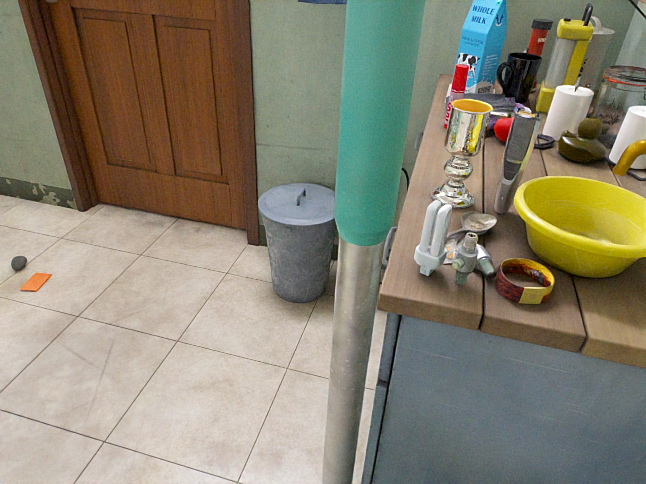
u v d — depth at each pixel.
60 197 2.333
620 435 0.637
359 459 1.321
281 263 1.734
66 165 2.195
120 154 2.202
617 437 0.640
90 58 1.984
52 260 2.007
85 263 1.998
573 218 0.741
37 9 1.861
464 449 0.738
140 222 2.272
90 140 2.200
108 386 1.491
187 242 2.149
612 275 0.642
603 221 0.721
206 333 1.693
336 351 0.299
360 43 0.193
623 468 0.667
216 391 1.490
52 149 2.182
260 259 2.063
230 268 2.006
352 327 0.281
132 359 1.584
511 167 0.731
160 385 1.501
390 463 0.809
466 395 0.675
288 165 1.891
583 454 0.674
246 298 1.853
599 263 0.614
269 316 1.775
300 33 1.606
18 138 2.202
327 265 1.796
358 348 0.291
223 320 1.749
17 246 2.079
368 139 0.212
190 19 1.781
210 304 1.818
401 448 0.779
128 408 1.430
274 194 1.736
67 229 2.201
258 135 1.856
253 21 1.627
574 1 1.354
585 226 0.736
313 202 1.695
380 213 0.235
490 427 0.696
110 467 1.277
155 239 2.160
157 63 1.901
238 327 1.722
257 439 1.360
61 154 2.183
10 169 2.324
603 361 0.581
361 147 0.215
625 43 1.355
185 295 1.855
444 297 0.606
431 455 0.768
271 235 1.689
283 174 1.919
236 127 1.957
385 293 0.609
